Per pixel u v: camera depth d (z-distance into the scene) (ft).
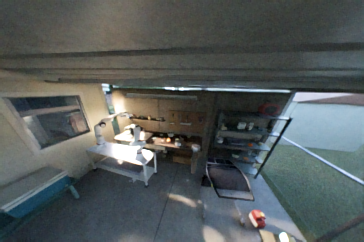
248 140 7.523
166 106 7.840
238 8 0.510
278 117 5.674
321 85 2.700
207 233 4.479
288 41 0.808
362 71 1.640
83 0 0.501
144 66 1.937
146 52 1.273
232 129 6.561
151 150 9.508
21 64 2.250
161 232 4.466
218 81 3.164
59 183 4.778
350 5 0.468
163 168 8.104
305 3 0.467
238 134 7.583
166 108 7.911
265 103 5.884
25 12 0.602
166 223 4.772
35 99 9.113
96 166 7.379
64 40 0.957
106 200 5.671
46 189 4.365
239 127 6.542
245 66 1.630
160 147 7.166
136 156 5.947
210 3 0.488
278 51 1.025
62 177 4.835
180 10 0.539
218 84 3.199
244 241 4.273
